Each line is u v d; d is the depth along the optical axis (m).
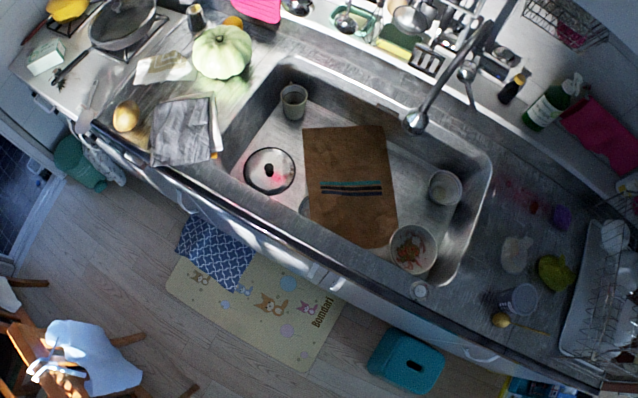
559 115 0.751
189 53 0.927
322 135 1.078
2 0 0.717
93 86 0.897
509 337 0.740
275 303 1.530
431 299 0.760
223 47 0.809
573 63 0.627
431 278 0.926
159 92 0.880
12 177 1.619
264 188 1.010
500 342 0.735
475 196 0.912
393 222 1.006
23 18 0.874
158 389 1.371
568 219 0.818
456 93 0.820
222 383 1.411
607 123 0.634
